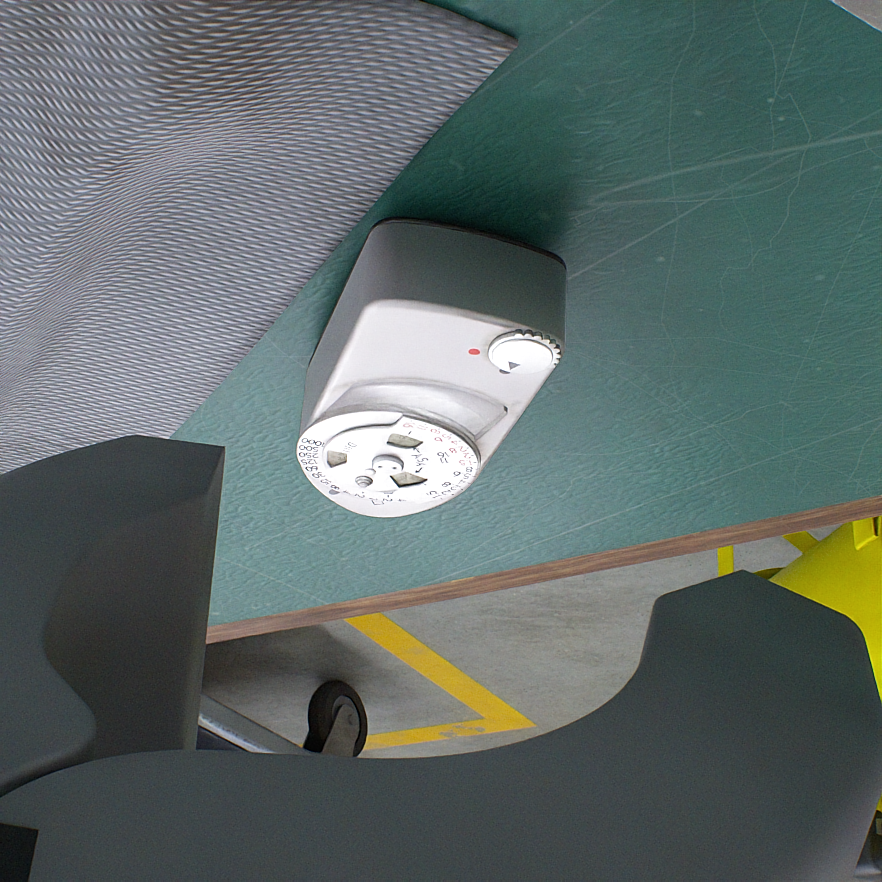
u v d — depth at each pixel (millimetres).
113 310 284
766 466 322
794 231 257
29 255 251
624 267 268
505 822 120
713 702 142
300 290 277
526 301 252
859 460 318
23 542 148
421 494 293
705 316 279
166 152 233
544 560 364
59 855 108
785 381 295
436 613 2224
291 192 254
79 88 223
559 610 2193
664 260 266
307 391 285
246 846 113
